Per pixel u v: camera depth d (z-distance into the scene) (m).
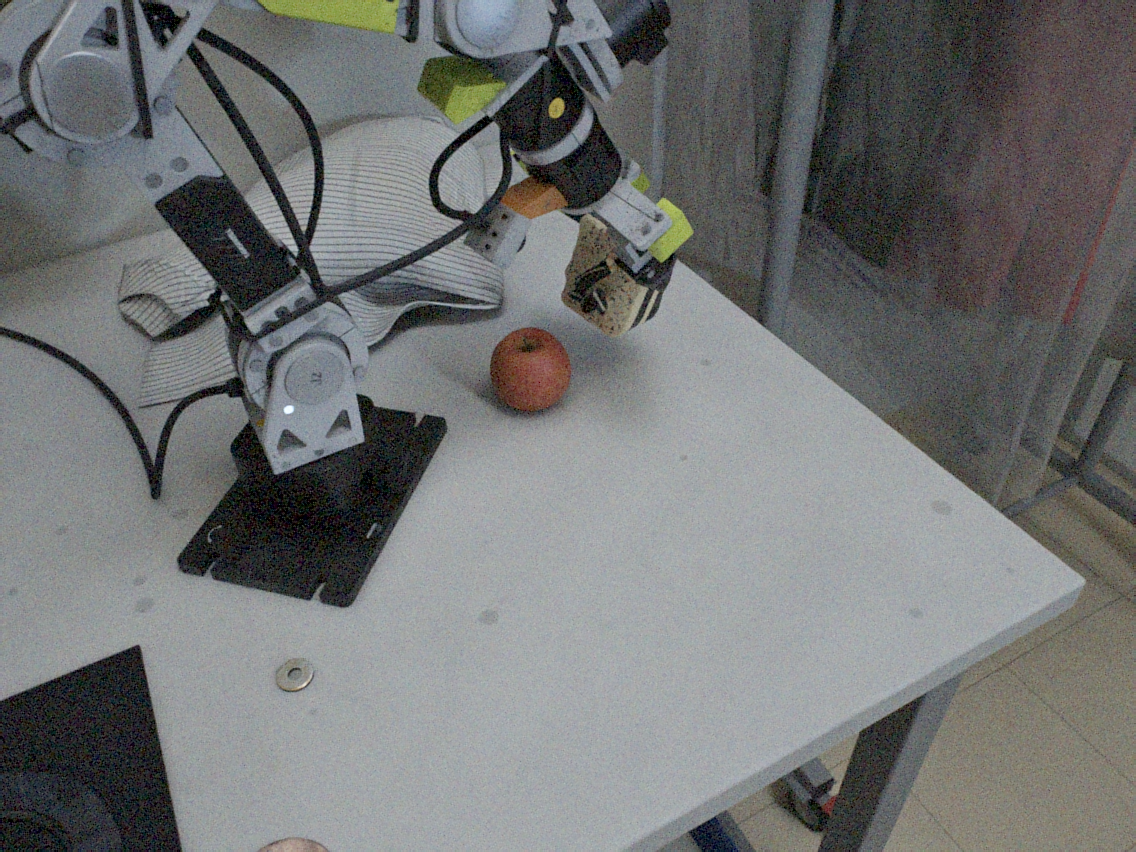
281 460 0.563
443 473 0.658
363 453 0.611
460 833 0.457
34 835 0.463
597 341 0.773
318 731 0.505
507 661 0.533
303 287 0.505
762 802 1.365
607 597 0.566
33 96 0.387
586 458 0.663
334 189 0.808
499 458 0.667
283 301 0.504
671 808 0.462
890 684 0.509
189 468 0.676
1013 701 1.472
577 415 0.700
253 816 0.469
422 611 0.564
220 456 0.684
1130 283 0.849
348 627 0.558
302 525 0.611
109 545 0.620
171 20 0.416
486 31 0.467
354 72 0.972
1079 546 1.709
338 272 0.791
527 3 0.471
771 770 0.484
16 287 0.889
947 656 0.522
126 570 0.602
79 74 0.389
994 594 0.553
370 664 0.537
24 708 0.521
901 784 0.737
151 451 0.693
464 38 0.465
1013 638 0.553
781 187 0.874
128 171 0.433
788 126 0.834
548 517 0.620
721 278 1.431
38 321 0.840
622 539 0.601
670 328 0.782
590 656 0.533
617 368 0.743
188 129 0.436
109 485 0.666
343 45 0.950
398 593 0.576
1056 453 1.715
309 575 0.579
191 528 0.629
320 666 0.537
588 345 0.769
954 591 0.556
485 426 0.696
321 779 0.483
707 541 0.596
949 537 0.589
